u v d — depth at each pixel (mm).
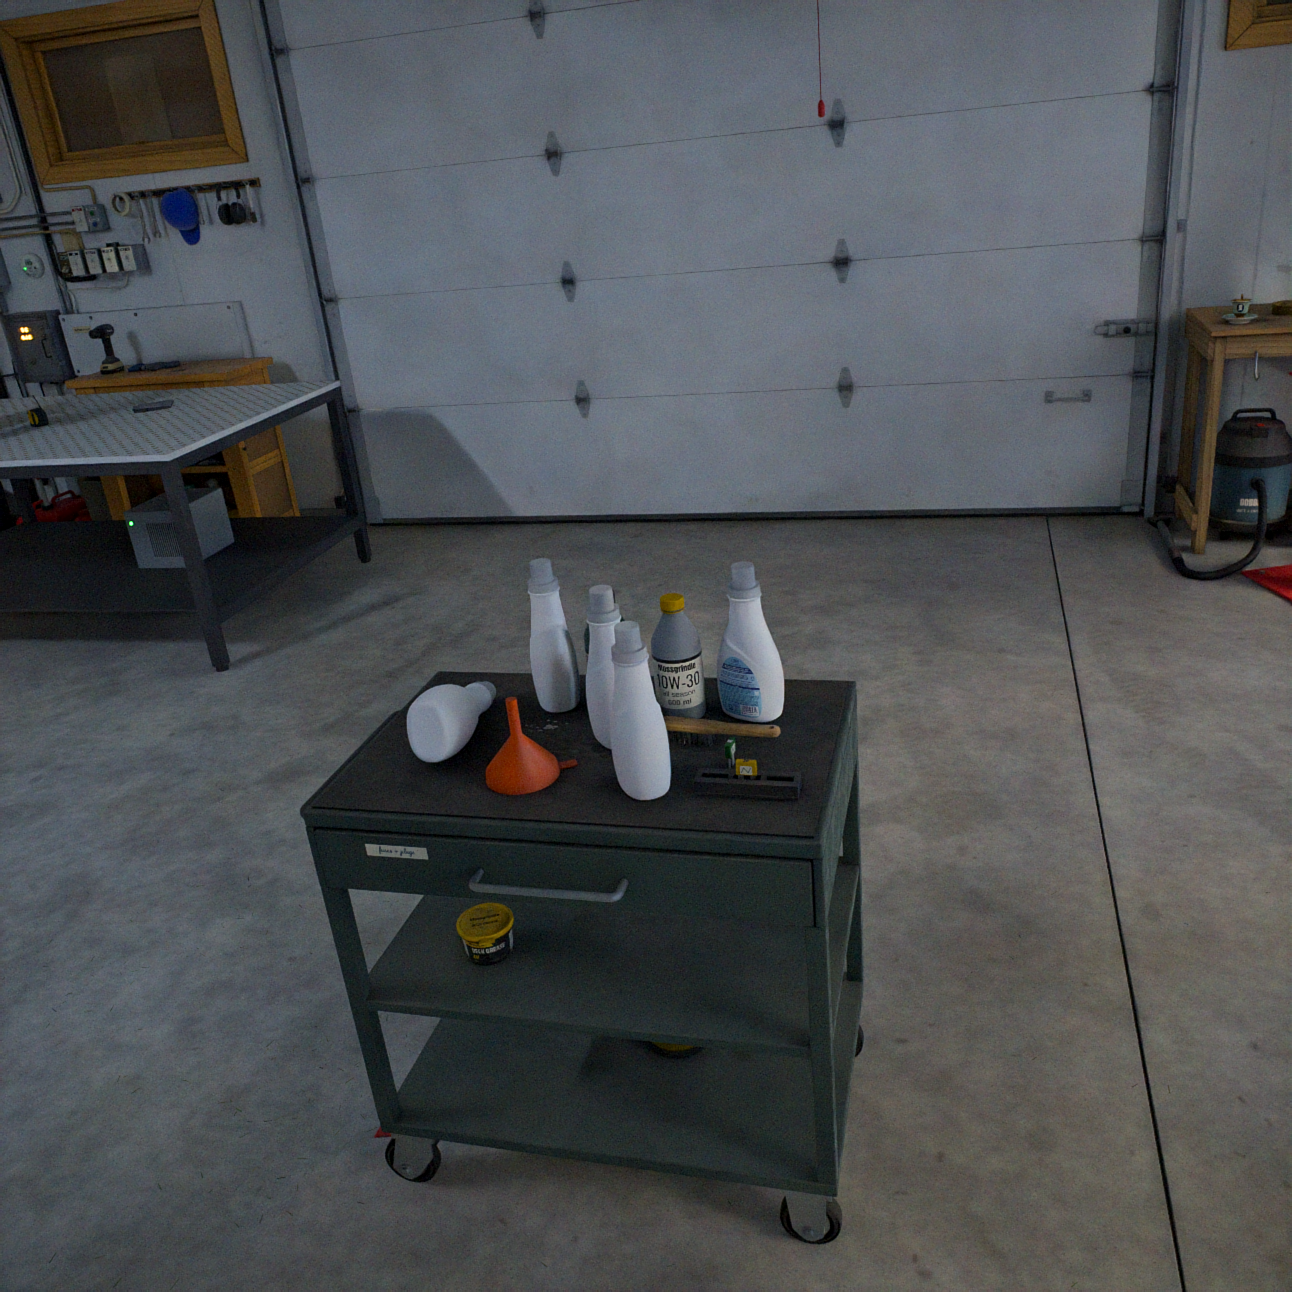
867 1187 1959
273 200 5428
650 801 1648
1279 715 3282
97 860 3183
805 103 4634
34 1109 2322
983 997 2352
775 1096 1936
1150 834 2814
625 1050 2069
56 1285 1937
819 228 4812
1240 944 2423
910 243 4746
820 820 1567
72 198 5688
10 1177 2164
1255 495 4436
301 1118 2229
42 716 4129
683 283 5047
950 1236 1858
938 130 4552
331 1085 2303
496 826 1641
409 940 1993
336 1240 1965
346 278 5435
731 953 1878
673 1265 1858
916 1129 2061
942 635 4014
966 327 4825
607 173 4939
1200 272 4570
